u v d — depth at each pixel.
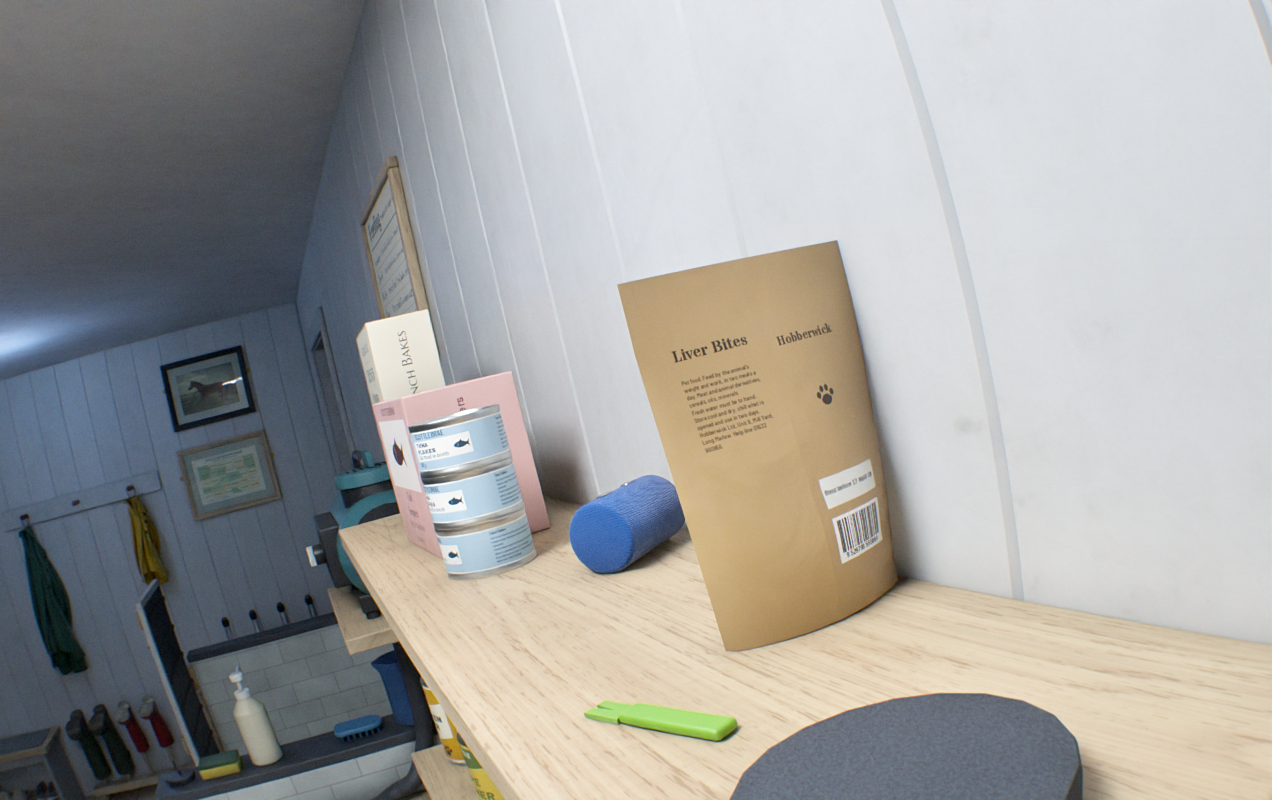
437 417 0.680
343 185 1.761
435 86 0.922
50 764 3.444
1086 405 0.274
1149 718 0.203
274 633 2.601
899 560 0.396
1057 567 0.302
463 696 0.369
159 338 4.065
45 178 1.417
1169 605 0.252
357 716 2.703
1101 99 0.232
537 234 0.738
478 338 0.998
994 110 0.276
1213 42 0.186
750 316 0.360
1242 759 0.164
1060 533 0.298
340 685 2.685
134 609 3.979
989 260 0.301
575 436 0.773
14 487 3.727
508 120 0.731
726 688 0.319
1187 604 0.245
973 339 0.320
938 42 0.289
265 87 1.411
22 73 0.969
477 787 0.767
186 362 4.108
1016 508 0.318
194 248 2.479
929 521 0.370
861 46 0.327
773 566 0.348
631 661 0.372
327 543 1.245
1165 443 0.244
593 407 0.715
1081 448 0.280
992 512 0.331
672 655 0.368
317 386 4.162
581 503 0.805
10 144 1.187
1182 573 0.245
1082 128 0.243
